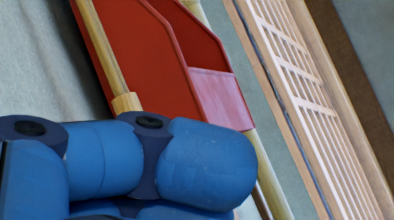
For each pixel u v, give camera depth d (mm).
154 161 157
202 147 156
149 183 158
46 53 786
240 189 157
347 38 5022
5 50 707
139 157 154
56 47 815
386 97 4964
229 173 155
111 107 823
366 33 5007
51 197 126
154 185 159
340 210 2227
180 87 809
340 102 3136
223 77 968
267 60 2290
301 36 3165
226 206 159
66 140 145
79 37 885
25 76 722
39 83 743
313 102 2692
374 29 4996
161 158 156
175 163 156
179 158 156
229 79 998
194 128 159
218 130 160
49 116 732
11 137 141
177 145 156
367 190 3041
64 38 845
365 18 5012
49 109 738
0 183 126
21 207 120
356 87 4998
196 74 843
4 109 660
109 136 152
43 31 802
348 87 5010
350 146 3065
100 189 152
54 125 149
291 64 2590
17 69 713
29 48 755
